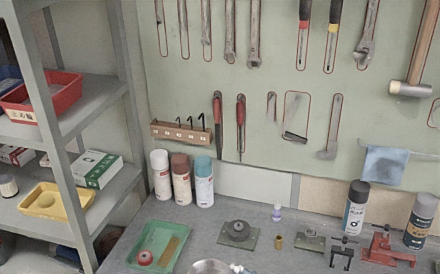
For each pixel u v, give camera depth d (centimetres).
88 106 122.7
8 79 133.5
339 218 144.3
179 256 131.3
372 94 115.3
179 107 138.3
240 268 96.4
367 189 127.0
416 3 99.6
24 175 156.4
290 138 129.5
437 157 115.3
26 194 146.8
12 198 145.1
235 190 153.9
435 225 135.0
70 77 127.5
